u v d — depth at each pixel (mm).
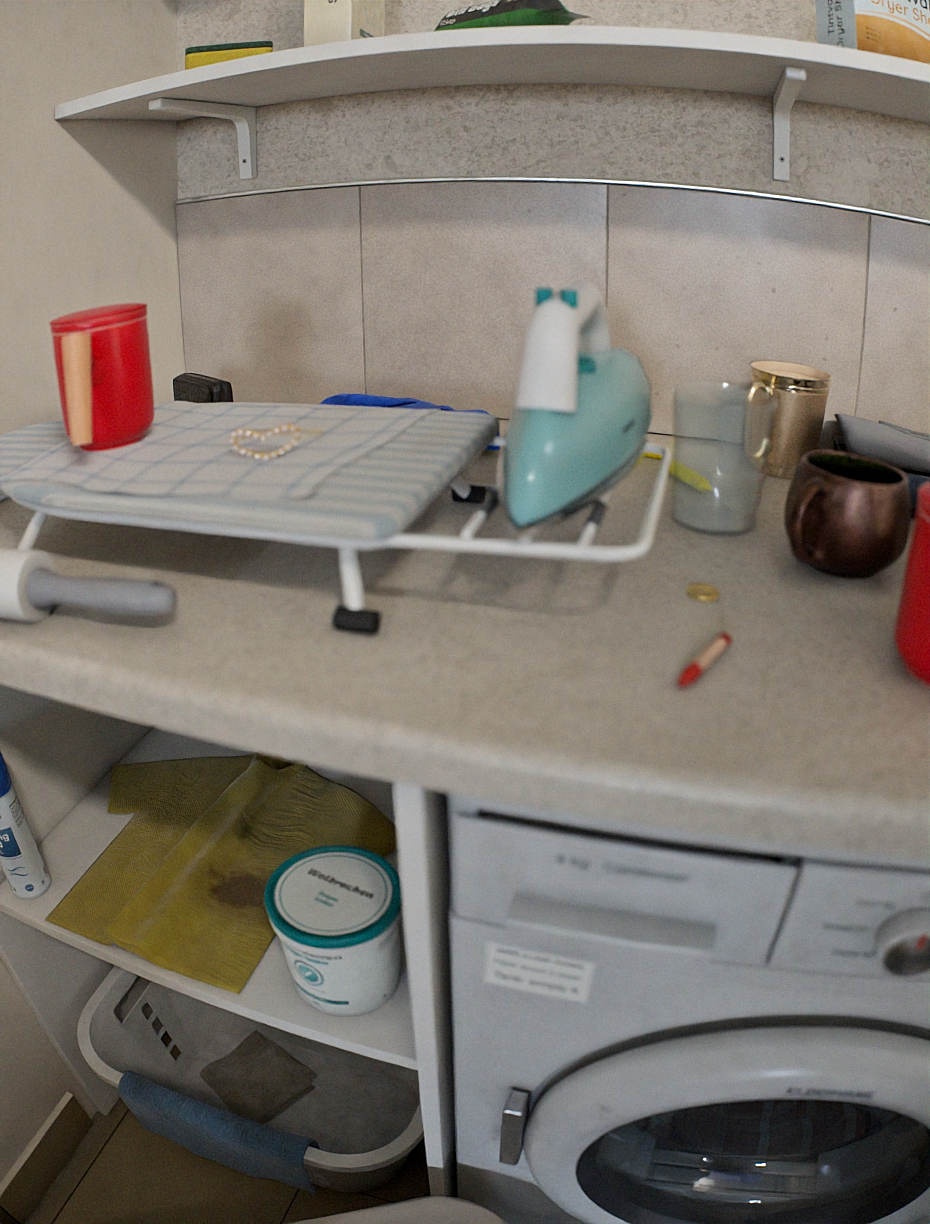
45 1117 909
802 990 497
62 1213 849
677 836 466
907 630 473
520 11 620
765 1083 487
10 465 645
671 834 466
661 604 580
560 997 564
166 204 994
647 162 836
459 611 574
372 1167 788
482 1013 600
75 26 721
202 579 624
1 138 683
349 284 998
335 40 694
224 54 709
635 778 419
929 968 427
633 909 499
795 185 794
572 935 488
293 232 985
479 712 467
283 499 537
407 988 747
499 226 913
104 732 1024
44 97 721
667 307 899
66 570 644
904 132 719
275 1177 825
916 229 760
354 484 560
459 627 554
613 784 421
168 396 1096
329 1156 790
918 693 468
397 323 1004
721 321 886
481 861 517
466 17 669
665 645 530
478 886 528
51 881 848
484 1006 595
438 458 608
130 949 759
